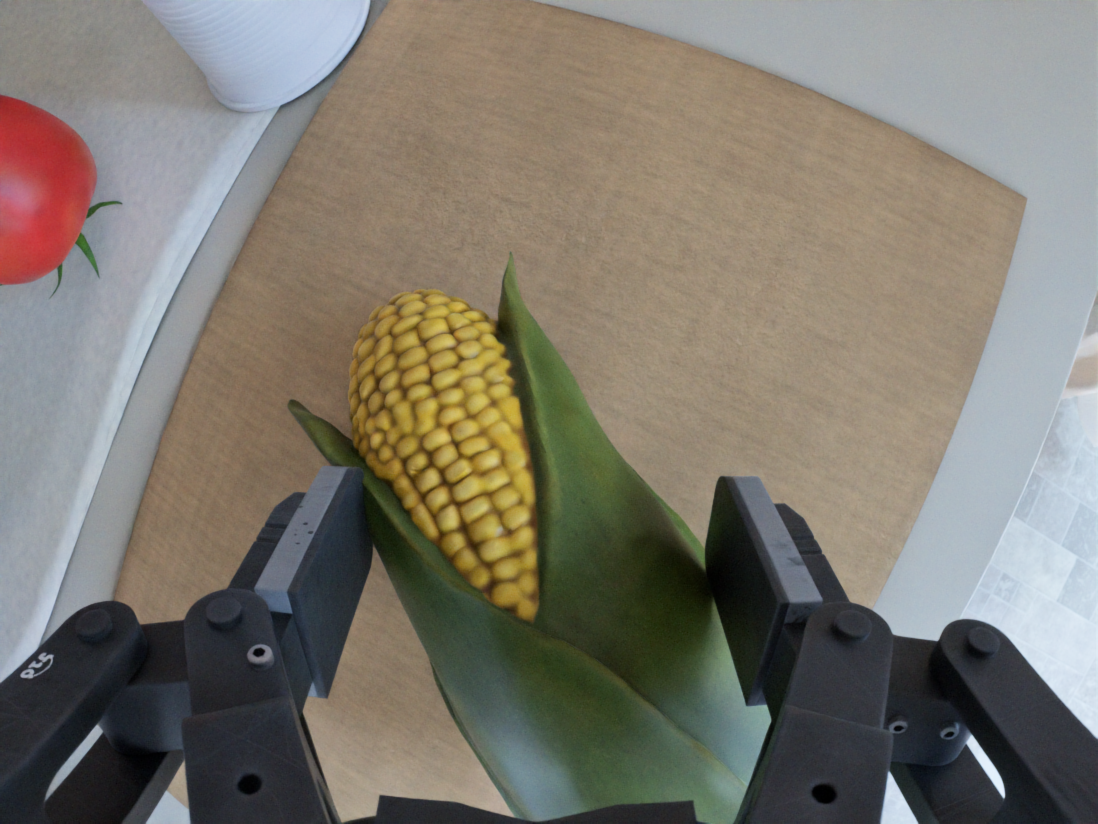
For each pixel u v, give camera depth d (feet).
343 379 0.578
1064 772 0.173
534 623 0.326
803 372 0.506
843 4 0.541
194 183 0.647
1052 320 0.480
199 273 0.641
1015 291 0.489
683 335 0.526
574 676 0.315
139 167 0.667
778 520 0.332
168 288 0.642
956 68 0.514
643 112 0.551
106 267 0.664
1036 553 2.990
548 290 0.550
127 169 0.672
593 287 0.544
